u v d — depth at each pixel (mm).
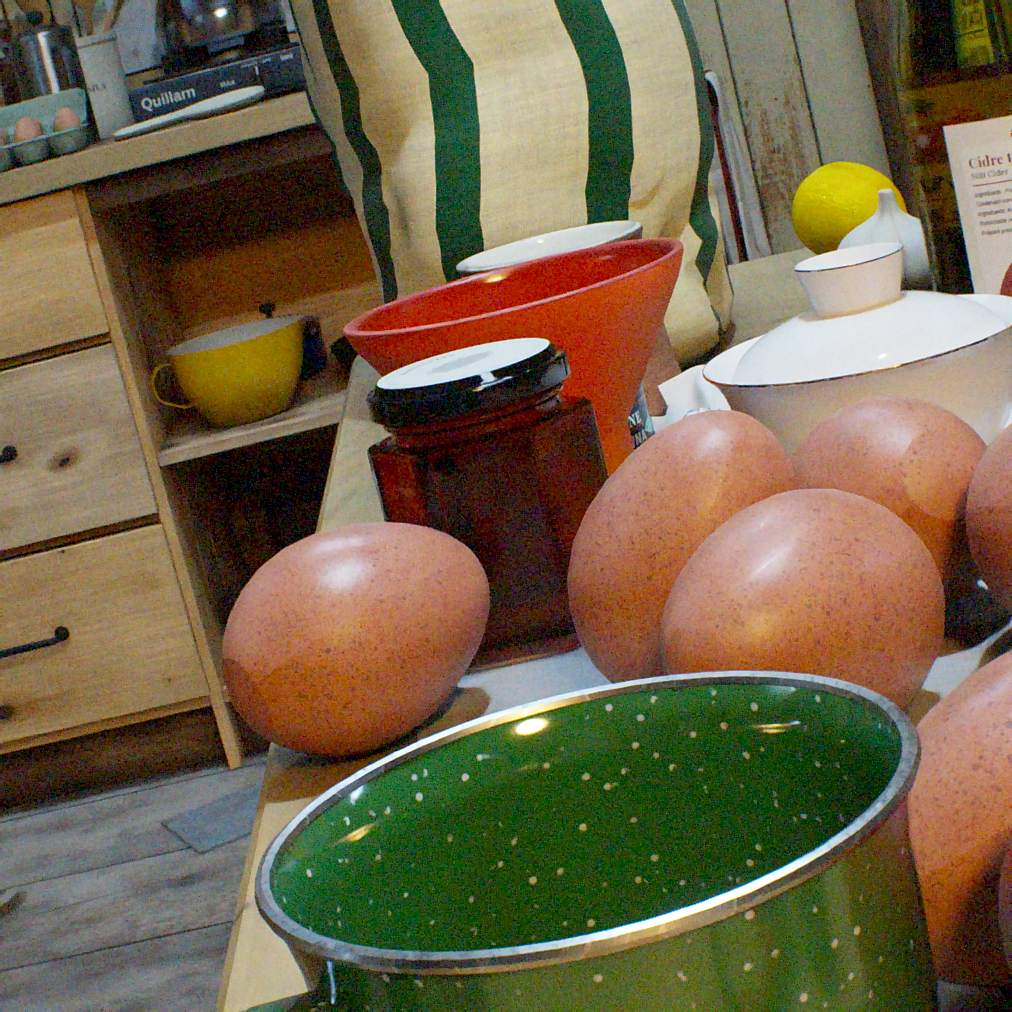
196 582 3098
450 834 332
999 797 346
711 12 3458
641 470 537
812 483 554
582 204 953
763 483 530
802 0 3457
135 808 3047
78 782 3174
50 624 3036
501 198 945
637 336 702
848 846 259
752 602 470
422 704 570
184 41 3120
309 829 312
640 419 815
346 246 3510
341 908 314
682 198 974
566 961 250
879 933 270
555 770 336
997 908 345
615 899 341
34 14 3143
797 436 630
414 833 328
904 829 277
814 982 262
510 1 934
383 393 622
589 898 341
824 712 315
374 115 964
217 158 2918
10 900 2794
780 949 258
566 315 676
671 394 879
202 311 3526
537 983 253
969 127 787
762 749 326
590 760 336
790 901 256
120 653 3049
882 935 270
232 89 3064
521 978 253
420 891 328
